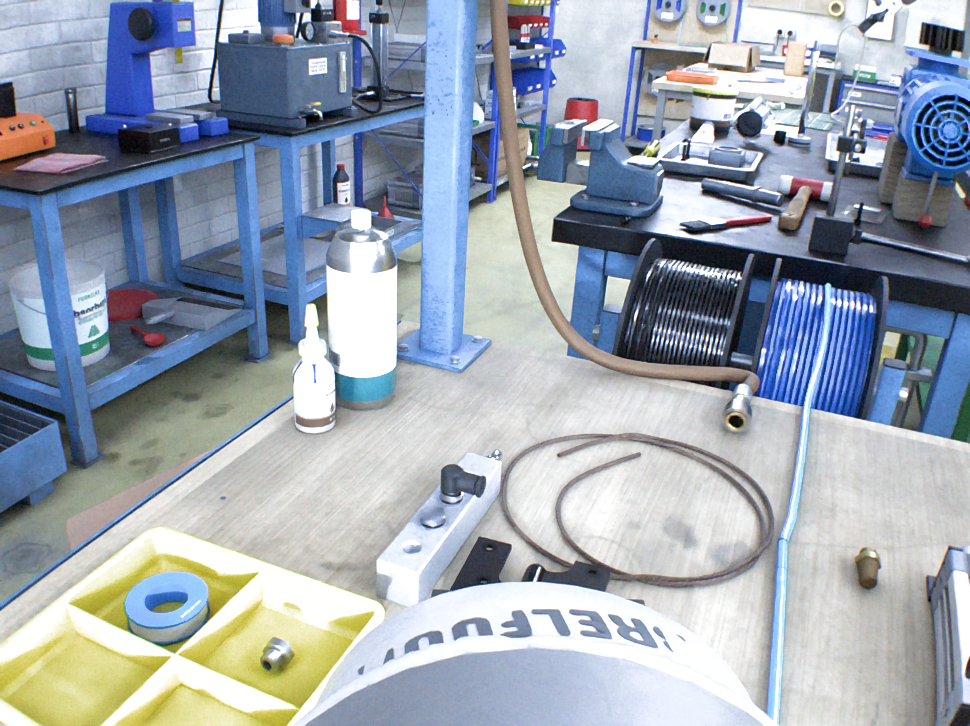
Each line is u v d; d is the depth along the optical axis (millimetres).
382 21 3288
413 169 4986
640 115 6935
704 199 1571
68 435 2169
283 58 2624
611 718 73
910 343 2812
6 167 2059
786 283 1078
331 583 555
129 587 532
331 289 733
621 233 1358
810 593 570
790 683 492
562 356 917
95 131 2508
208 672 447
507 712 73
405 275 3758
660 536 622
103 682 459
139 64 2467
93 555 566
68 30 2498
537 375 868
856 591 573
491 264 3974
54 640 476
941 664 482
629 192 1443
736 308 998
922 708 468
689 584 568
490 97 4976
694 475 704
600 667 82
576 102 6747
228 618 498
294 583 515
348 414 769
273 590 525
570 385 850
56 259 1957
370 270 715
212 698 456
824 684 491
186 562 550
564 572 558
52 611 472
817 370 878
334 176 3826
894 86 5669
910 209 1505
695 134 2228
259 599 528
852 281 1242
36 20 2365
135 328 2513
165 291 2869
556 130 1435
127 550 529
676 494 676
